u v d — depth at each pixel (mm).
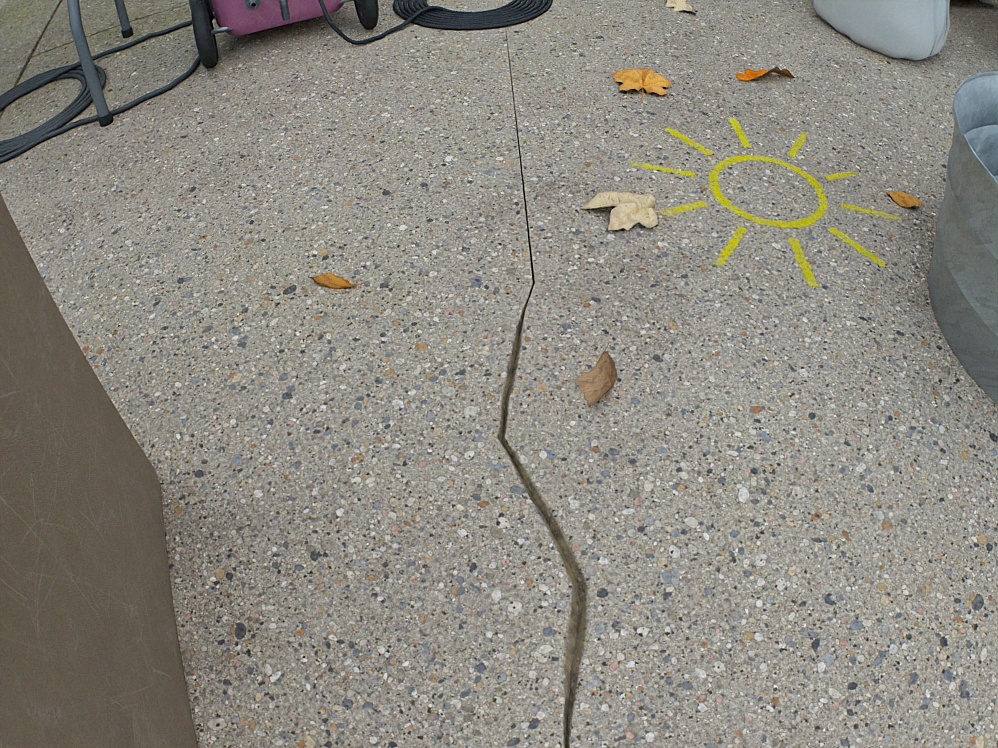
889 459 733
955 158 758
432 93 1257
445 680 597
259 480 735
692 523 695
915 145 1163
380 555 679
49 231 1043
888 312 882
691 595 645
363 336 867
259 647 613
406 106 1228
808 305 891
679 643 614
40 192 1126
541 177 1073
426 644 620
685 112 1205
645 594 648
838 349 841
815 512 696
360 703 581
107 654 430
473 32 1436
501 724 570
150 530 627
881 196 1052
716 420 777
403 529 698
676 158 1107
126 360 849
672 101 1230
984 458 726
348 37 1394
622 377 819
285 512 710
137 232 1023
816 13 1566
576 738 560
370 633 626
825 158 1118
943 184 1083
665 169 1085
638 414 785
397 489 728
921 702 552
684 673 595
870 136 1174
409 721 571
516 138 1147
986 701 542
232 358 848
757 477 727
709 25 1472
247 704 576
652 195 1027
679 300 898
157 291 932
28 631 332
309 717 571
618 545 683
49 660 344
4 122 1346
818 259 949
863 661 587
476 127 1172
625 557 674
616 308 890
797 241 973
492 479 735
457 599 649
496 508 713
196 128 1223
